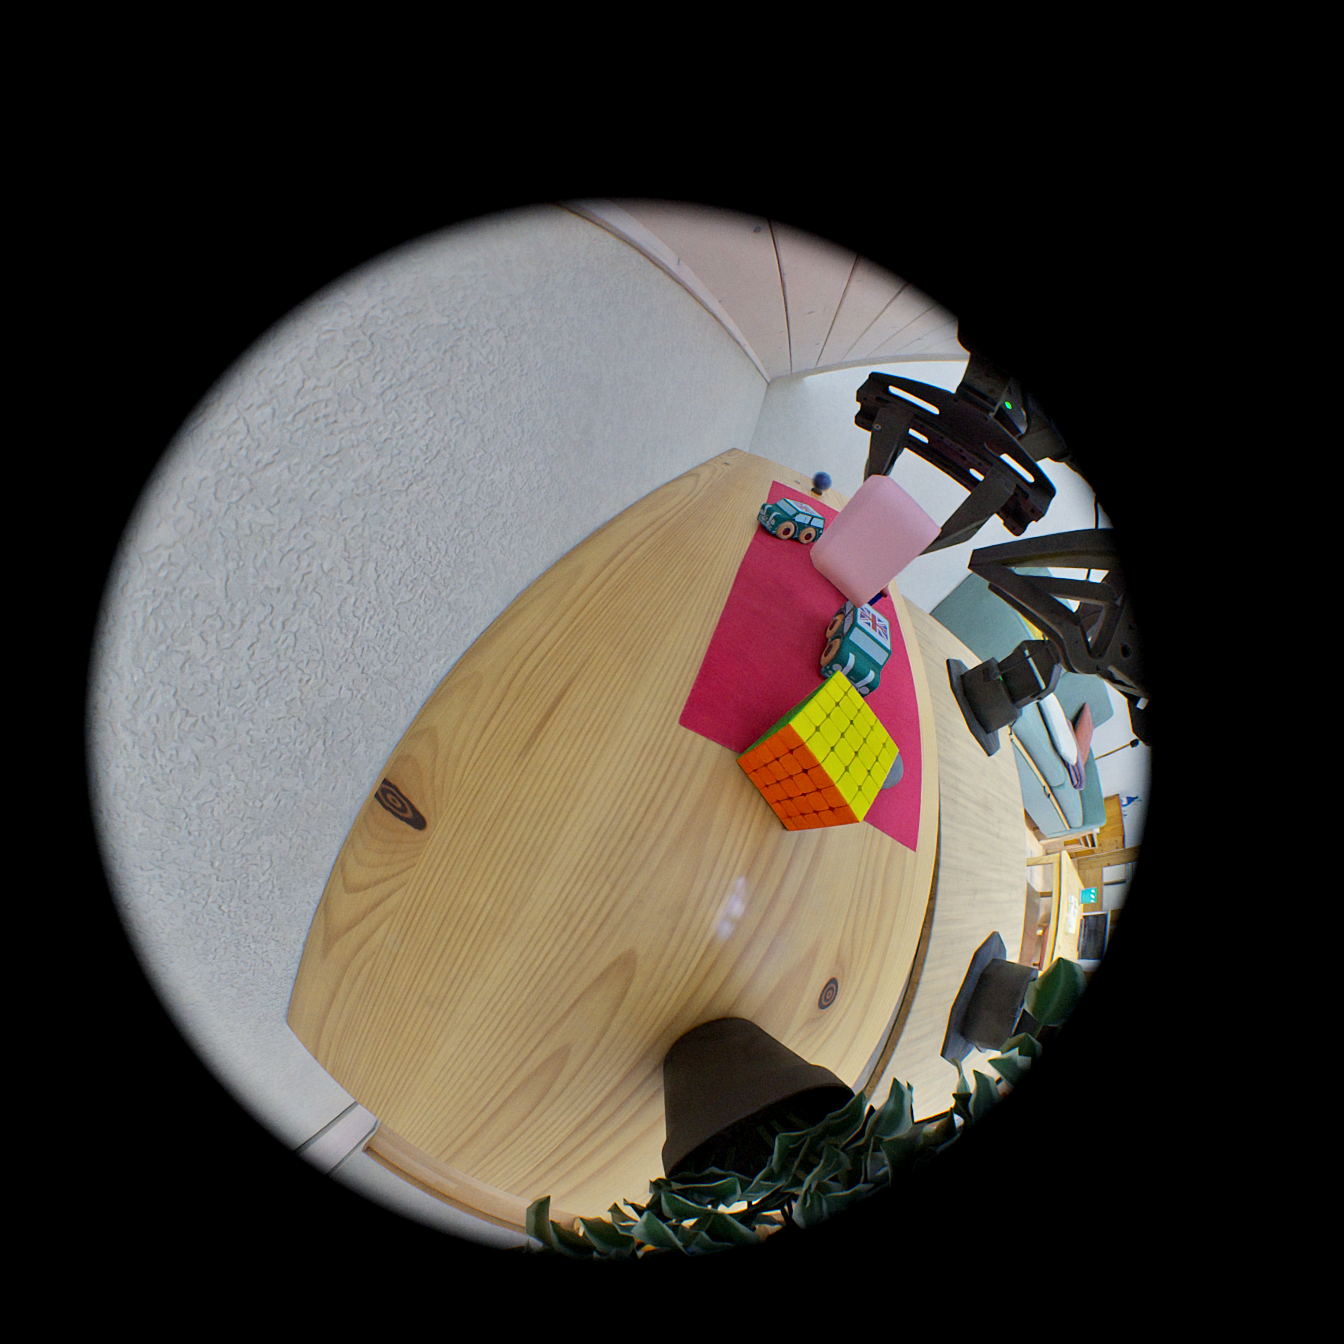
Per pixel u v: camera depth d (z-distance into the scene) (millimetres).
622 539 259
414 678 160
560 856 142
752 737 173
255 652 53
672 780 161
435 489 98
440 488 100
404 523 96
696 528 281
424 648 157
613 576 231
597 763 164
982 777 202
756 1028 87
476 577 168
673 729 174
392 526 91
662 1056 92
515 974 112
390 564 103
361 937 106
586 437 162
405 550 106
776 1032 94
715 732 173
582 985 112
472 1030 92
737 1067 58
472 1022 95
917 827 146
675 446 303
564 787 157
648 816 153
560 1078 82
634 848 145
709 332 135
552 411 118
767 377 452
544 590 221
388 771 154
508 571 195
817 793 111
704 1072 62
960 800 190
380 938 108
